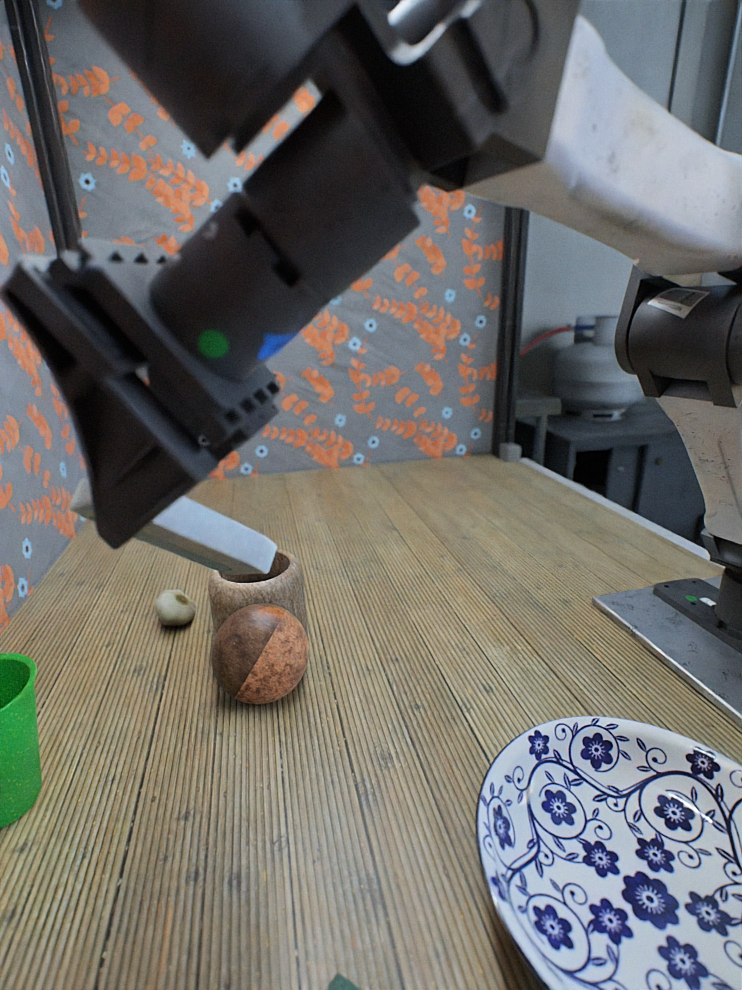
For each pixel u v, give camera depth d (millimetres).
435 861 336
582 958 273
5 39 776
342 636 572
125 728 452
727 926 287
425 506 946
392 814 368
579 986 258
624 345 368
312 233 183
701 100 1748
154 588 685
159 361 198
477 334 1168
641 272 355
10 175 746
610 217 263
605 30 1634
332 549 784
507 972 279
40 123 846
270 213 182
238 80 154
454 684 494
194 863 338
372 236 189
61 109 871
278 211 181
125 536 242
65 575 726
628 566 708
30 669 373
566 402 1785
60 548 791
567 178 225
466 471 1144
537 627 579
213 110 160
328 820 365
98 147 899
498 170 231
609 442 1556
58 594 676
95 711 472
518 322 1140
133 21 146
